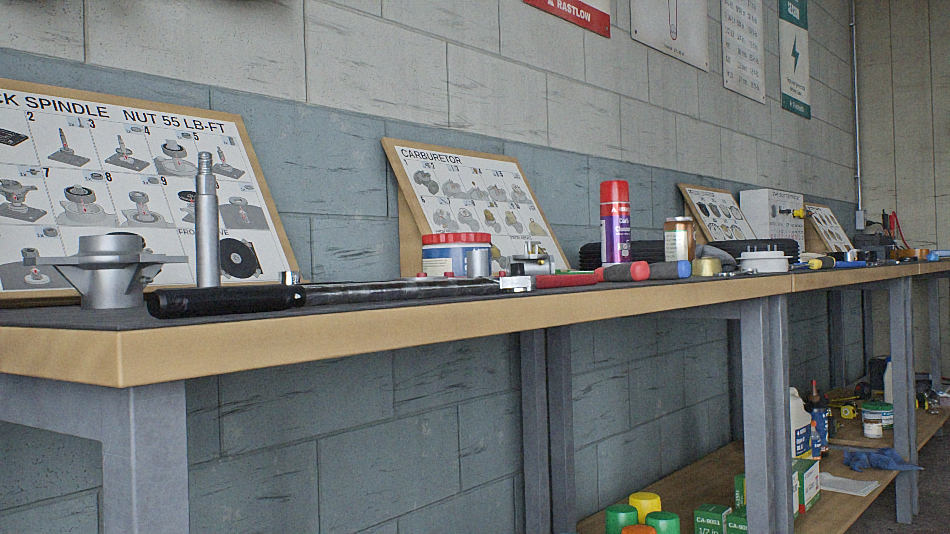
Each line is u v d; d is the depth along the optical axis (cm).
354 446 154.5
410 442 167.0
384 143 160.1
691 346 281.5
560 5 217.6
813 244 384.3
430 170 166.0
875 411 315.3
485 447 187.0
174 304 57.0
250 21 138.2
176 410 58.4
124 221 106.7
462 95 183.8
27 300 91.3
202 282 68.0
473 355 184.4
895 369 272.6
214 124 128.0
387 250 163.2
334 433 150.6
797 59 389.0
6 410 69.0
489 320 82.1
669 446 265.2
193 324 55.6
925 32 464.2
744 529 186.9
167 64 125.7
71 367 55.0
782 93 369.0
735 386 313.7
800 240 342.8
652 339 257.4
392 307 71.1
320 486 147.6
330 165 151.7
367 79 160.0
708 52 301.3
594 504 225.7
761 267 174.6
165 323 53.8
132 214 108.1
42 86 108.5
